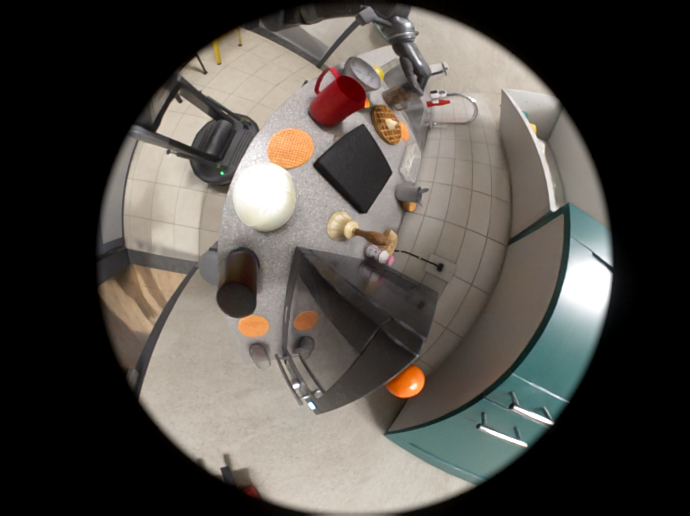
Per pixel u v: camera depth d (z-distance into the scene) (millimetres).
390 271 382
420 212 473
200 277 368
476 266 291
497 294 193
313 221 261
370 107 174
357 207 312
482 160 218
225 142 190
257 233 184
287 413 127
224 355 181
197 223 361
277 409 125
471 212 308
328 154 183
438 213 413
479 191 269
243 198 90
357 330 104
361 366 93
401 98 138
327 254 278
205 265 335
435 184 418
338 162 206
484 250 270
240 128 208
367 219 377
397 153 337
